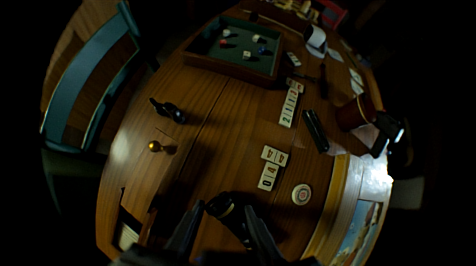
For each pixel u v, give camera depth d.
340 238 0.140
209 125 0.216
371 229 0.149
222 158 0.204
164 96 0.217
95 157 0.181
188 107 0.219
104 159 0.215
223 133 0.216
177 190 0.176
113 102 0.222
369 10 0.711
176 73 0.236
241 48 0.274
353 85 0.338
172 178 0.180
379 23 1.627
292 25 0.338
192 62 0.230
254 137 0.223
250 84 0.254
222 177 0.195
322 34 0.259
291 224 0.185
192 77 0.238
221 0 1.220
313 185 0.214
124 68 0.220
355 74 0.371
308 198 0.196
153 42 1.142
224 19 0.285
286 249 0.167
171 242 0.063
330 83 0.308
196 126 0.212
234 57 0.261
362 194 0.174
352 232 0.146
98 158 0.192
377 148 0.232
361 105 0.187
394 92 0.773
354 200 0.168
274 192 0.200
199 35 0.238
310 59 0.323
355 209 0.162
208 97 0.231
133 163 0.172
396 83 0.712
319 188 0.214
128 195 0.124
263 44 0.292
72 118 0.289
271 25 0.349
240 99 0.240
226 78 0.250
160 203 0.163
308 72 0.301
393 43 1.728
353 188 0.175
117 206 0.111
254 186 0.198
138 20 1.281
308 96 0.274
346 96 0.309
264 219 0.183
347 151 0.252
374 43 2.226
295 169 0.218
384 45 1.306
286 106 0.244
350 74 0.360
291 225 0.185
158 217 0.154
